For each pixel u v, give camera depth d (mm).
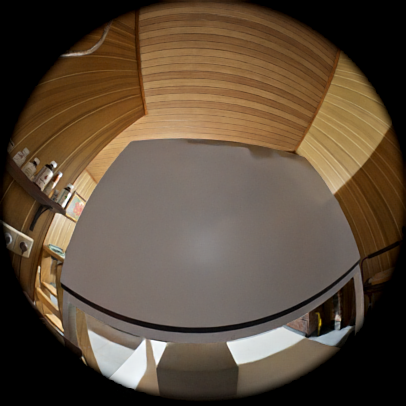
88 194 1962
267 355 267
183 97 1051
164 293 212
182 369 150
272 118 1208
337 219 365
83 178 1766
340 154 750
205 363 198
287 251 286
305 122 1129
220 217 349
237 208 372
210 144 622
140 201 362
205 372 140
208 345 350
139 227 308
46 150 199
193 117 1281
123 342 439
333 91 502
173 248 283
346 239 295
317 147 1101
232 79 856
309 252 279
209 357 243
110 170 452
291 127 1259
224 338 156
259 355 292
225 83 905
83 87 256
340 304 337
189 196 389
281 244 301
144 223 317
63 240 1162
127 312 164
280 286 225
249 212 366
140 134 1418
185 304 201
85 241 249
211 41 482
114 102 588
